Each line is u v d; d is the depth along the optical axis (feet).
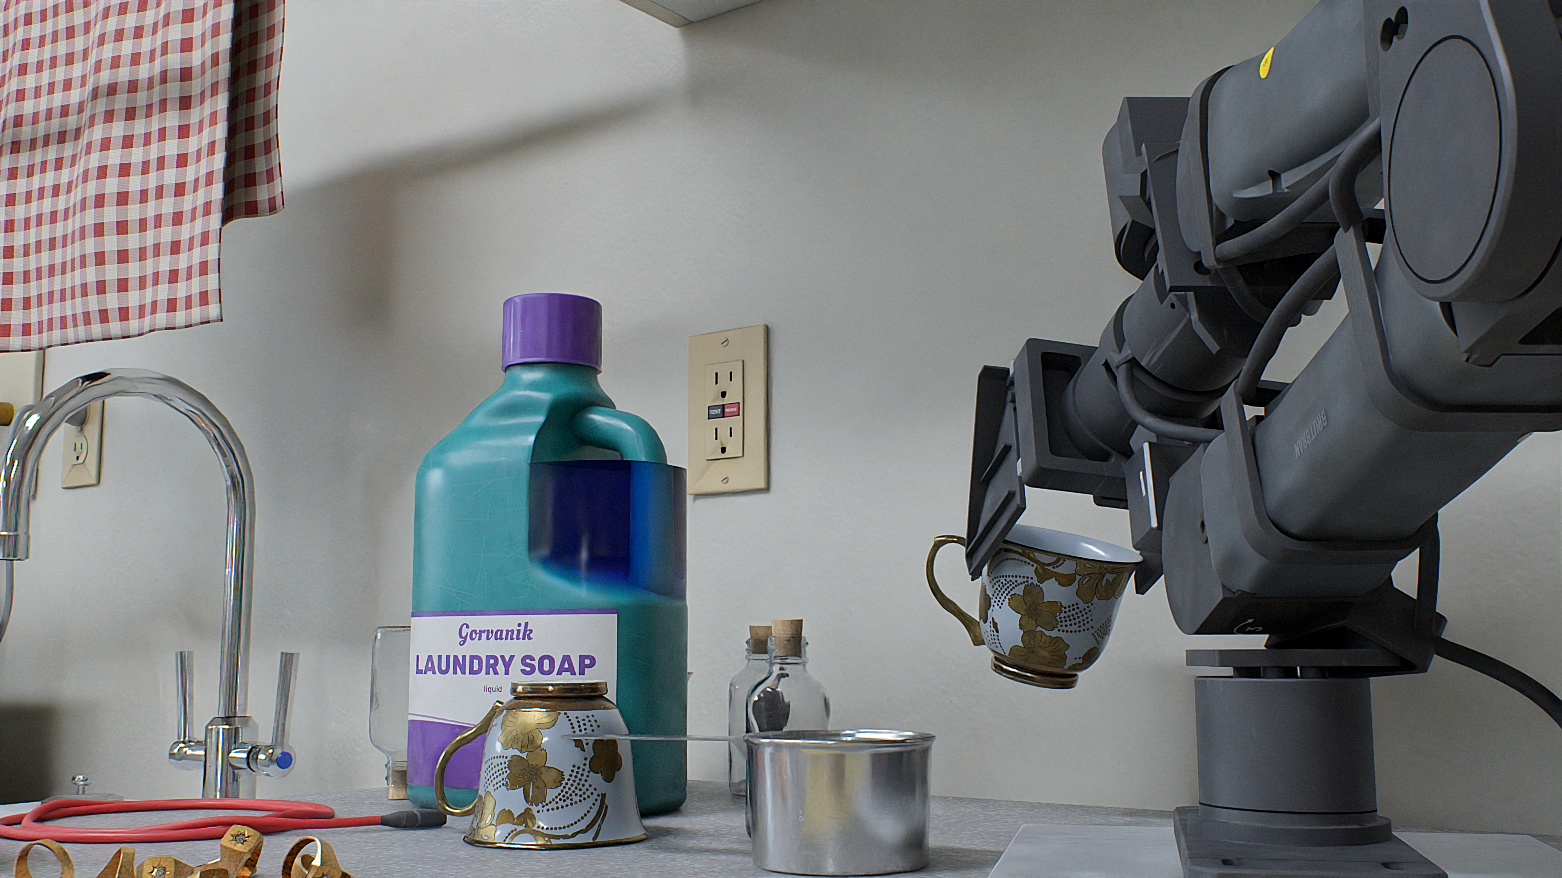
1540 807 2.389
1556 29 1.035
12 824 2.547
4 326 4.054
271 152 3.650
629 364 3.671
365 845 2.260
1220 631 1.865
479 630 2.706
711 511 3.468
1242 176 1.701
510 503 2.706
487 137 4.072
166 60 3.712
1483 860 1.810
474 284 4.041
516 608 2.673
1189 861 1.582
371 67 4.413
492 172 4.045
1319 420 1.477
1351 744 1.732
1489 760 2.441
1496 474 2.479
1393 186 1.187
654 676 2.644
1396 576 2.556
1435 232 1.116
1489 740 2.444
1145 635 2.812
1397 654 1.780
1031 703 2.936
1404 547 1.616
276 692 4.372
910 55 3.268
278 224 4.610
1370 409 1.371
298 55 4.640
